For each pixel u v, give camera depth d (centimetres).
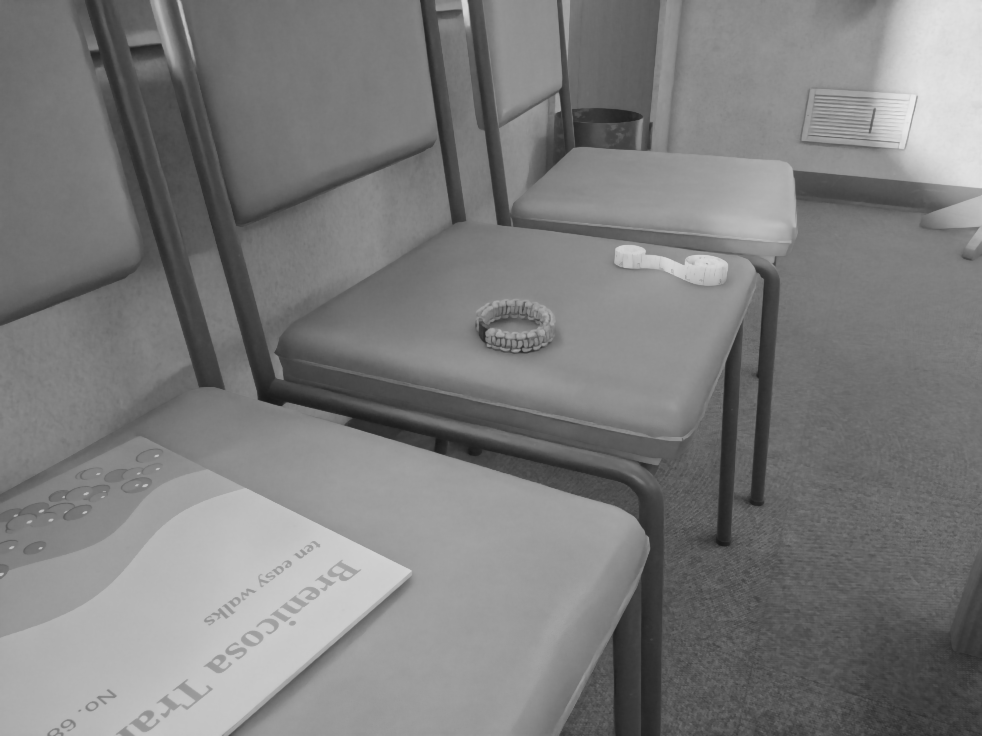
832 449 147.8
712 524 128.1
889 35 267.7
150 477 57.4
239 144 76.4
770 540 124.7
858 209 288.3
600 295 90.6
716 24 287.9
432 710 40.6
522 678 42.4
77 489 56.1
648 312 85.9
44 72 57.7
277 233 109.9
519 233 109.9
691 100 302.2
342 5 89.4
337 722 40.0
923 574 117.9
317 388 80.6
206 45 72.2
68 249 60.7
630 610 61.1
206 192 74.0
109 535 51.7
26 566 49.1
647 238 121.0
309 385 84.1
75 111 60.0
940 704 97.4
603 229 122.3
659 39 269.5
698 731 93.9
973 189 275.9
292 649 43.2
